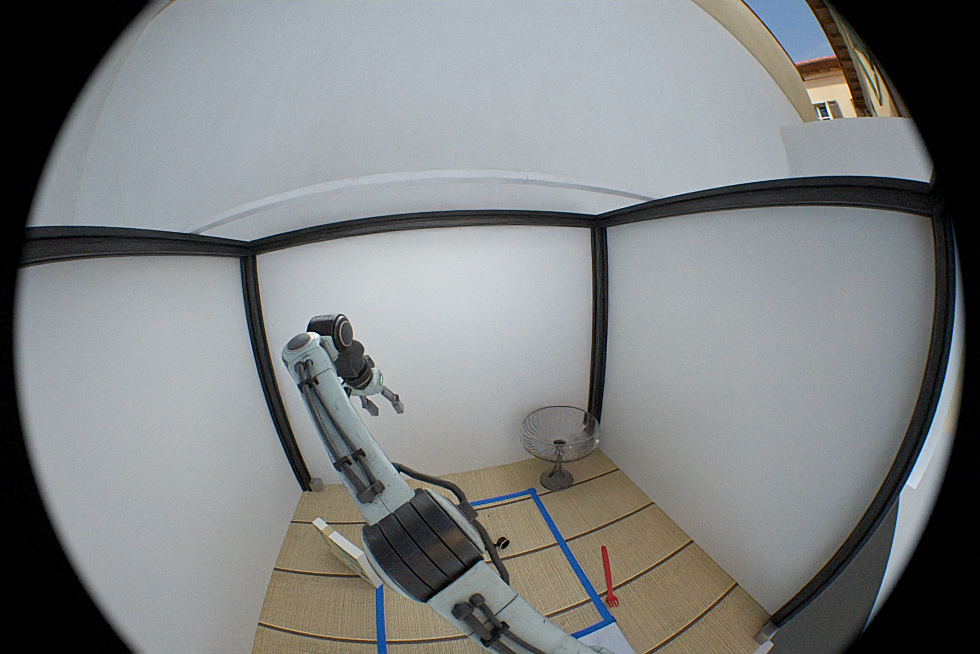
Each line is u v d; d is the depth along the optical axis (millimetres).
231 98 441
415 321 770
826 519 142
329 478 805
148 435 198
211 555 236
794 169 1170
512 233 780
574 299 872
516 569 521
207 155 482
